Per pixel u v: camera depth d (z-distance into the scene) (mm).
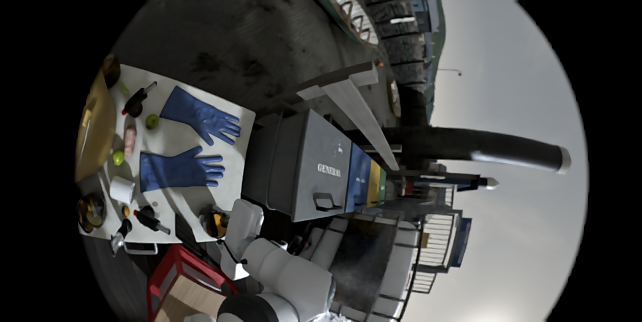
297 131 467
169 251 369
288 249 1341
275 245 252
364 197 986
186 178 275
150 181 174
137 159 135
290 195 446
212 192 355
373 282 843
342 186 684
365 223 1216
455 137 1200
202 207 324
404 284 804
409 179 2323
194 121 274
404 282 811
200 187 319
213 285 493
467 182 1272
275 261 212
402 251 956
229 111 374
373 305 723
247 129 446
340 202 677
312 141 474
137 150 132
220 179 378
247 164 657
